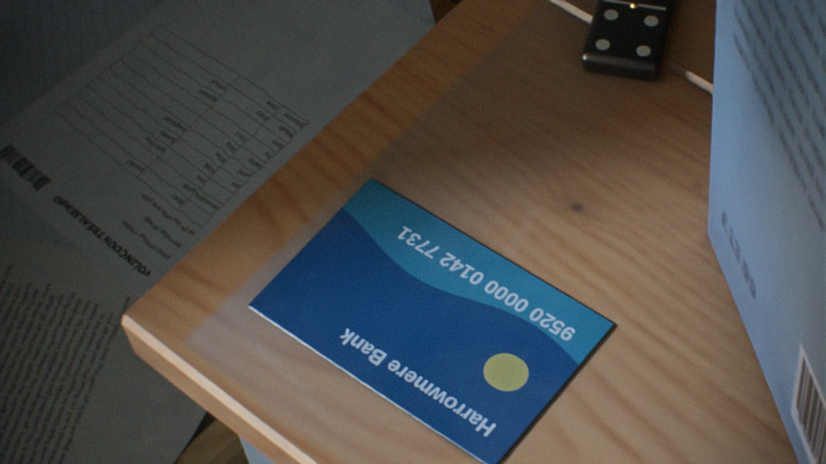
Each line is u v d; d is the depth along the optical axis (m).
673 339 0.447
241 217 0.475
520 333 0.448
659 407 0.436
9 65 0.881
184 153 0.844
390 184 0.480
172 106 0.863
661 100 0.495
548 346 0.446
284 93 0.855
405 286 0.458
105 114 0.865
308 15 0.881
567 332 0.448
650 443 0.430
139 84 0.875
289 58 0.867
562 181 0.479
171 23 0.898
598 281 0.459
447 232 0.468
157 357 0.457
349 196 0.478
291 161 0.486
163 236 0.817
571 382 0.441
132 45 0.892
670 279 0.458
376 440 0.433
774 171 0.378
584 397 0.438
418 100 0.498
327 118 0.842
